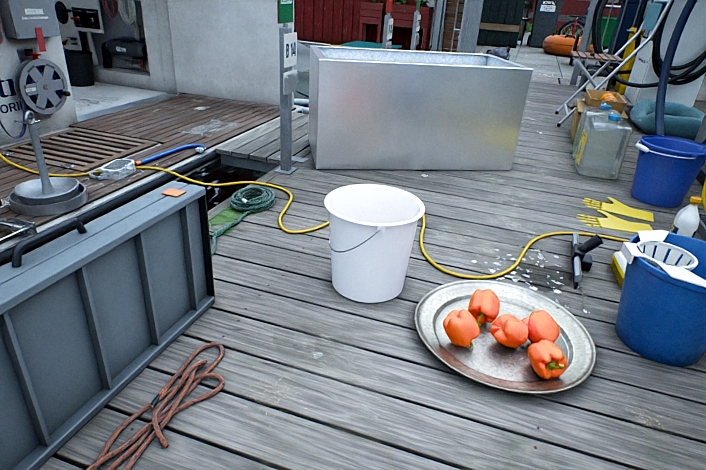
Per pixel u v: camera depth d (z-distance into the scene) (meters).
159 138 2.588
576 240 1.703
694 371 1.206
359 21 6.714
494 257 1.669
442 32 5.313
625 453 0.972
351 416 1.009
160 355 1.132
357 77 2.144
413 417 1.018
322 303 1.359
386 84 2.179
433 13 6.369
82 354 0.934
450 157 2.398
